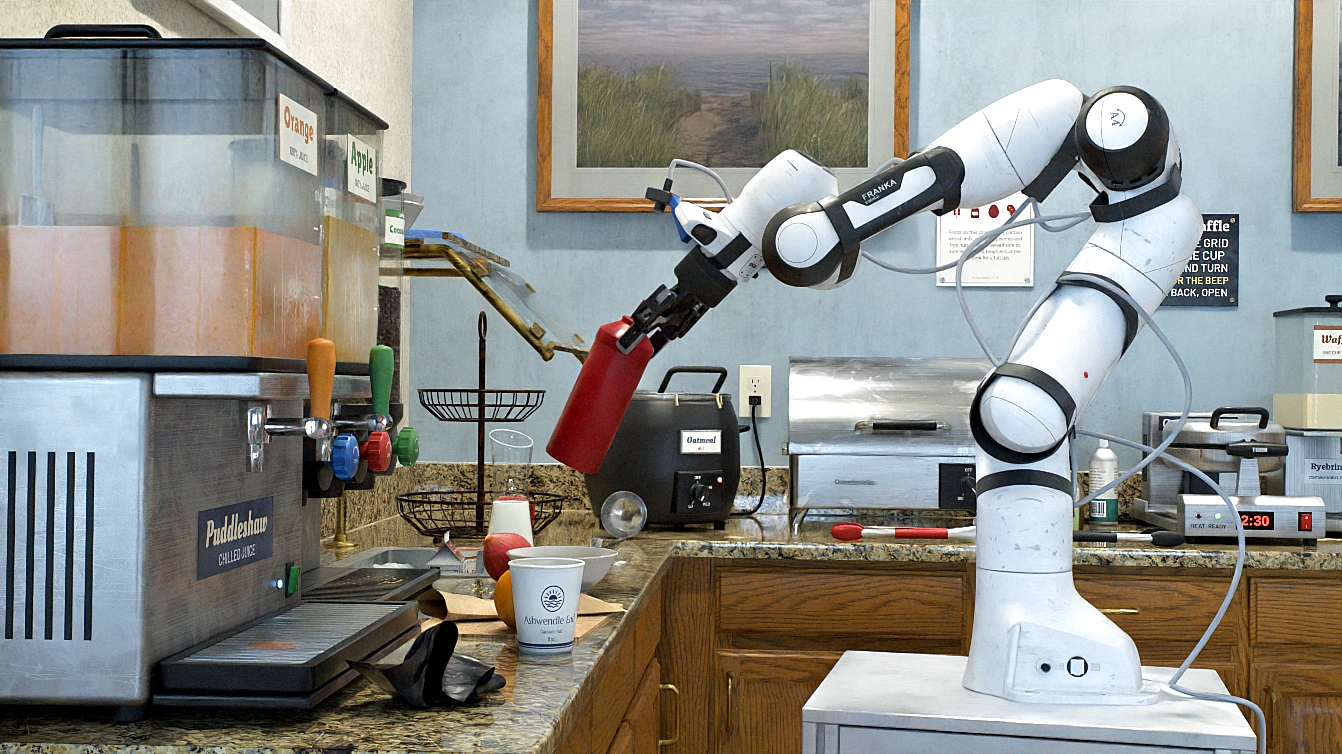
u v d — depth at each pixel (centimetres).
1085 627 177.6
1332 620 275.4
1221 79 339.2
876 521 327.2
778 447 345.3
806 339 345.1
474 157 350.8
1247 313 338.4
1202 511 286.5
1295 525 285.4
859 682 185.6
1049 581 178.9
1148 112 175.4
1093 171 179.9
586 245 348.8
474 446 350.2
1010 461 182.4
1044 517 178.9
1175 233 177.6
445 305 350.9
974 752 166.5
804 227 186.9
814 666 281.7
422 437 351.0
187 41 125.3
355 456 179.8
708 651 285.1
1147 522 332.9
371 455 192.6
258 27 239.7
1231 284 338.3
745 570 283.3
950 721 166.9
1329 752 275.3
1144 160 175.9
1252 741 159.8
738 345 346.2
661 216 347.6
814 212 187.6
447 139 351.3
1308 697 276.4
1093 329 177.5
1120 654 176.7
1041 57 342.0
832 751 169.9
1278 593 276.0
